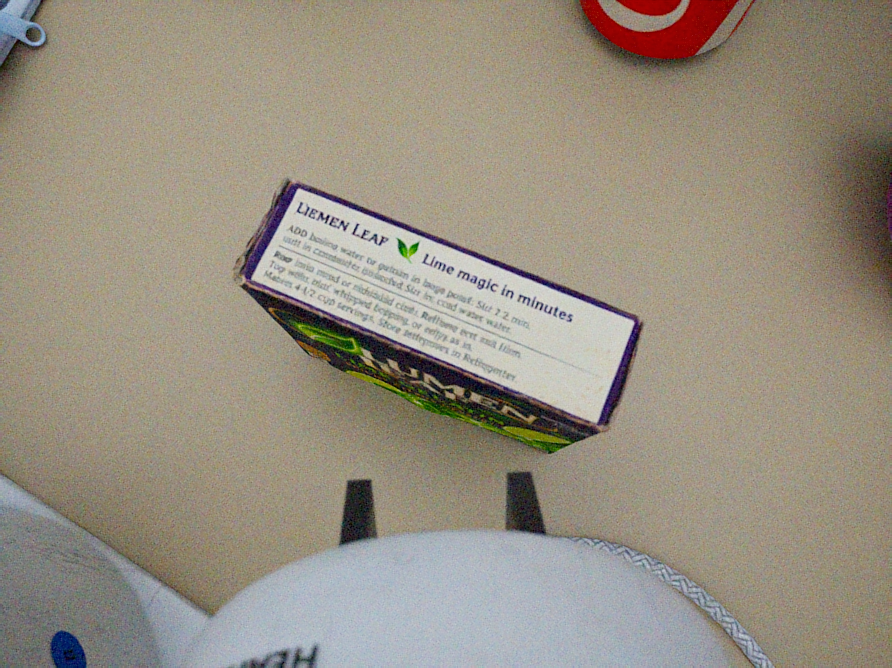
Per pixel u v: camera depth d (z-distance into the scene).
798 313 0.211
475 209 0.222
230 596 0.191
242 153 0.229
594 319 0.136
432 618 0.068
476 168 0.226
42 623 0.142
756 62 0.235
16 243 0.222
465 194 0.224
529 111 0.232
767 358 0.207
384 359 0.149
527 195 0.223
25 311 0.215
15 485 0.198
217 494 0.199
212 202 0.225
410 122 0.231
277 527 0.196
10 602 0.139
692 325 0.210
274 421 0.205
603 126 0.230
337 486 0.199
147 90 0.237
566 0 0.244
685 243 0.218
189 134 0.232
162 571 0.194
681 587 0.186
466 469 0.200
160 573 0.193
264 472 0.201
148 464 0.202
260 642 0.071
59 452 0.203
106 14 0.245
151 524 0.197
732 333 0.210
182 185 0.226
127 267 0.219
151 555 0.195
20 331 0.214
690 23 0.210
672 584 0.187
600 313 0.137
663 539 0.194
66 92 0.237
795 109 0.230
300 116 0.233
